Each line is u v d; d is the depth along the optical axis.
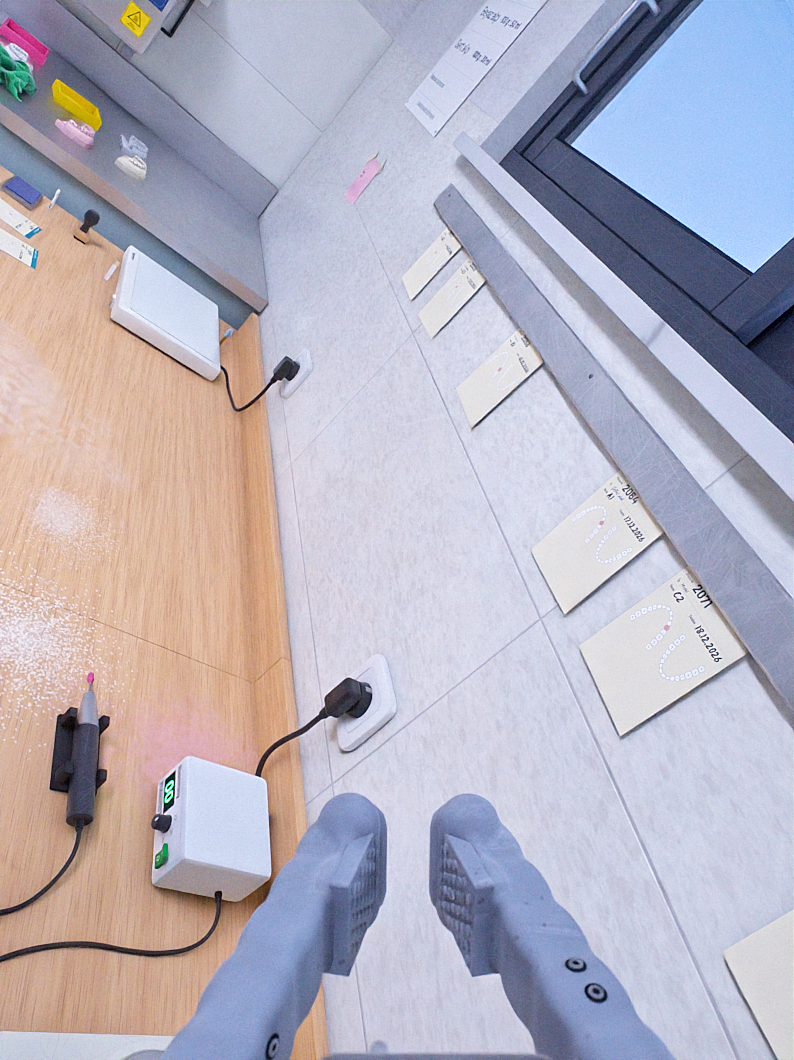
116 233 1.602
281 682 0.926
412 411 1.030
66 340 1.208
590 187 1.046
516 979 0.172
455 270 1.125
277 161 2.137
